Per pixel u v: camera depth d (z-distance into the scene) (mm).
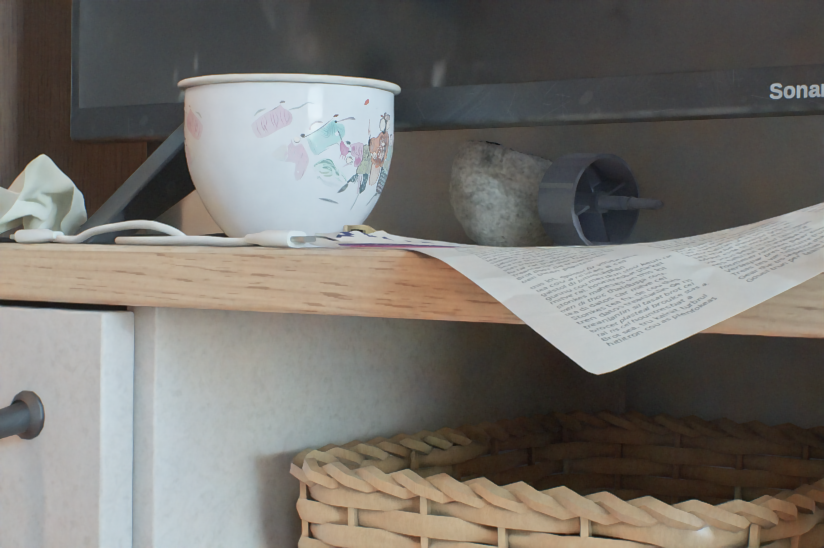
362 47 846
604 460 883
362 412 770
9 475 688
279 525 724
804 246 476
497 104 795
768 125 941
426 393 811
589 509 586
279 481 724
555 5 774
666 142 982
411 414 801
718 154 961
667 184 981
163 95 935
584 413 882
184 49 924
